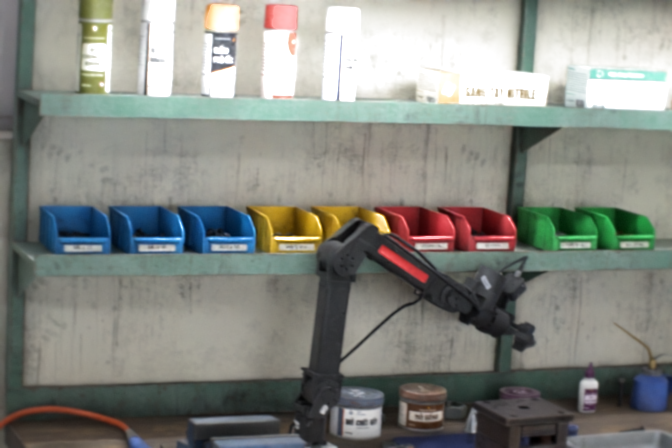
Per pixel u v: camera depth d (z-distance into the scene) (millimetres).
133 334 3576
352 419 3527
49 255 3248
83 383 3553
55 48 3423
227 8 3361
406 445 3433
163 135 3532
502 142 3812
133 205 3533
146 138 3520
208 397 3649
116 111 3251
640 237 3729
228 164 3592
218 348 3649
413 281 3438
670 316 4044
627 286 3988
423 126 3737
